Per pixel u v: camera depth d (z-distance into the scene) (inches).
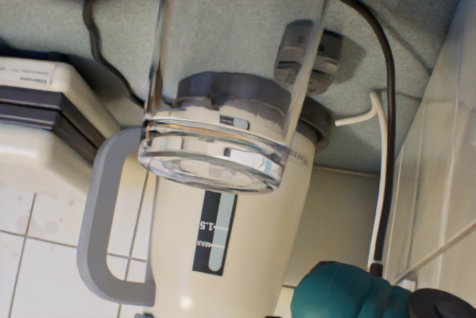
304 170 22.99
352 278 3.61
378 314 3.48
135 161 32.53
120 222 31.81
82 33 20.31
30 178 23.53
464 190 10.83
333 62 16.94
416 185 18.34
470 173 10.51
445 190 12.91
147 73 23.01
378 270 16.12
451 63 14.31
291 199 22.43
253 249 21.38
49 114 21.21
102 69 23.37
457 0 14.19
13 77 21.51
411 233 17.75
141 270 31.07
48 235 32.08
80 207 32.26
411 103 21.11
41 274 31.61
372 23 15.68
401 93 20.45
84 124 23.86
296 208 22.81
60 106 21.35
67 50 22.02
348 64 19.11
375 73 19.34
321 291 3.57
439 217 13.17
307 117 22.28
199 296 20.87
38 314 31.09
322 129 23.03
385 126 19.02
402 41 16.89
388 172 16.82
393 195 26.01
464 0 13.20
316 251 30.35
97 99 24.49
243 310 21.16
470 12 12.29
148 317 21.37
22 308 31.26
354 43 17.64
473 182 10.14
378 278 3.77
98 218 20.90
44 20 19.70
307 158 23.13
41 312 31.10
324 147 24.92
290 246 22.91
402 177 23.37
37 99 21.39
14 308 31.31
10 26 20.57
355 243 30.22
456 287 10.11
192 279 20.99
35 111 21.29
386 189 16.71
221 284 20.94
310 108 22.41
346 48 18.06
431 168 15.59
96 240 20.78
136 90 25.09
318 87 18.72
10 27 20.66
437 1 14.46
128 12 18.25
